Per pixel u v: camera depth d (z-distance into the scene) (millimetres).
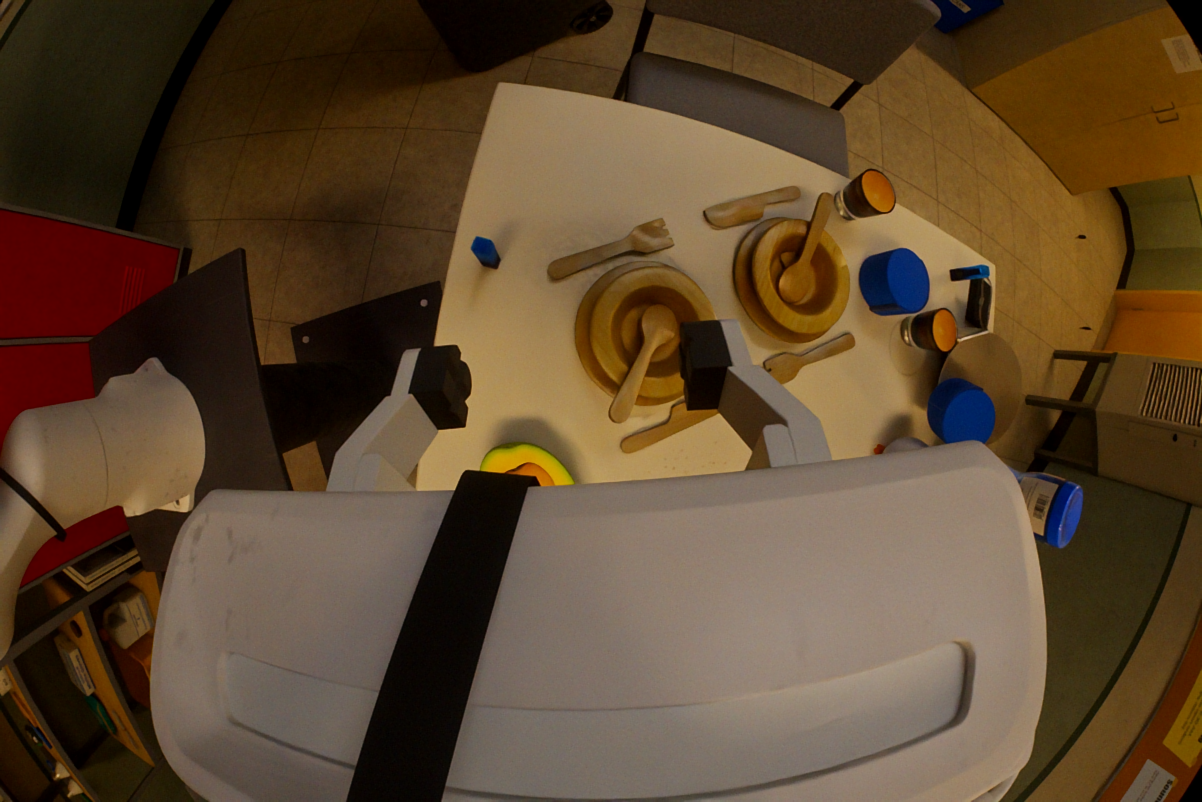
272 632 63
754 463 92
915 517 62
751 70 1068
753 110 631
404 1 937
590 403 409
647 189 388
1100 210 1297
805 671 53
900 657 50
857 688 51
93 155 591
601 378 393
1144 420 638
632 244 387
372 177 1026
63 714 423
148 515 365
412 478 1140
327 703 58
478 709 57
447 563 65
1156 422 572
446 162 1042
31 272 354
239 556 72
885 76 1096
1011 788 449
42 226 349
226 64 884
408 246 1063
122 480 247
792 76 1078
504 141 370
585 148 378
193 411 352
